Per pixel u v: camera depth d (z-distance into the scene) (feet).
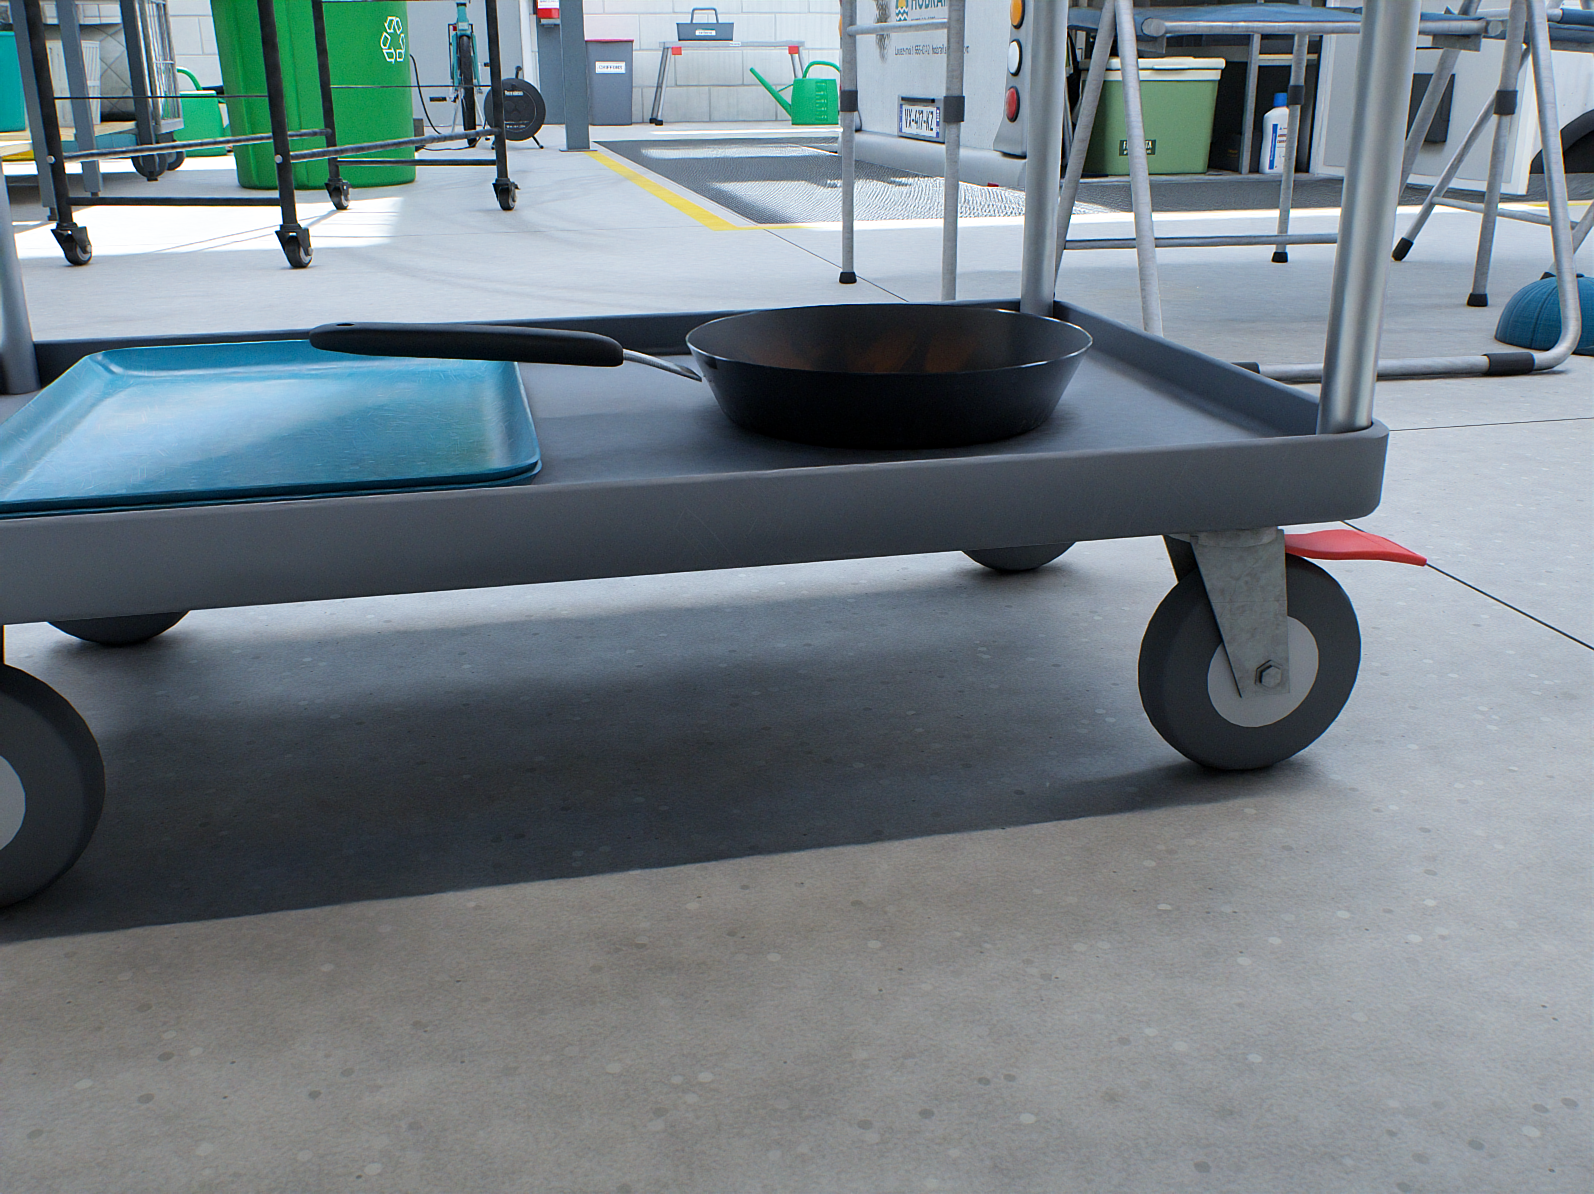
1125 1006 2.031
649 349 3.551
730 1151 1.767
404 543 2.075
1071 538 2.300
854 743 2.823
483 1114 1.832
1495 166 7.482
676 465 2.576
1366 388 2.368
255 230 11.789
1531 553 3.867
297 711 2.983
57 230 9.693
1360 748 2.783
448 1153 1.767
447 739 2.854
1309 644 2.610
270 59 9.049
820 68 32.708
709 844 2.463
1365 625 3.386
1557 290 6.530
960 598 3.578
